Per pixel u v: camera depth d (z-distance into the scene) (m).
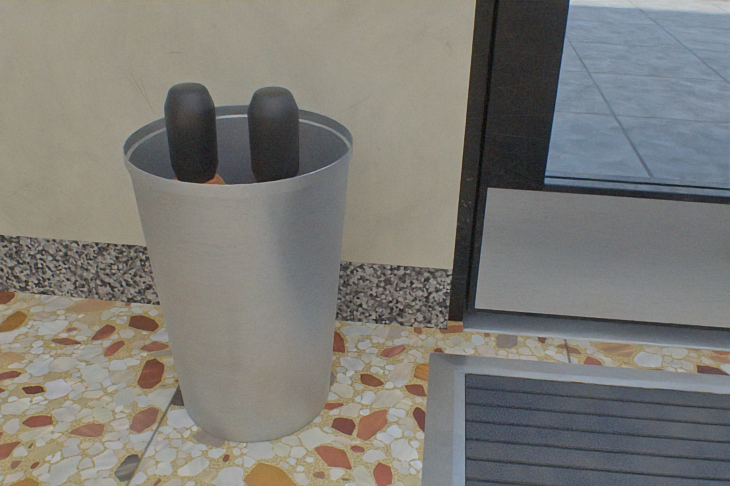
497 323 0.924
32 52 0.801
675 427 0.753
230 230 0.591
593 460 0.709
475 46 0.762
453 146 0.798
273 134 0.617
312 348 0.702
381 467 0.705
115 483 0.677
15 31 0.791
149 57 0.788
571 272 0.883
